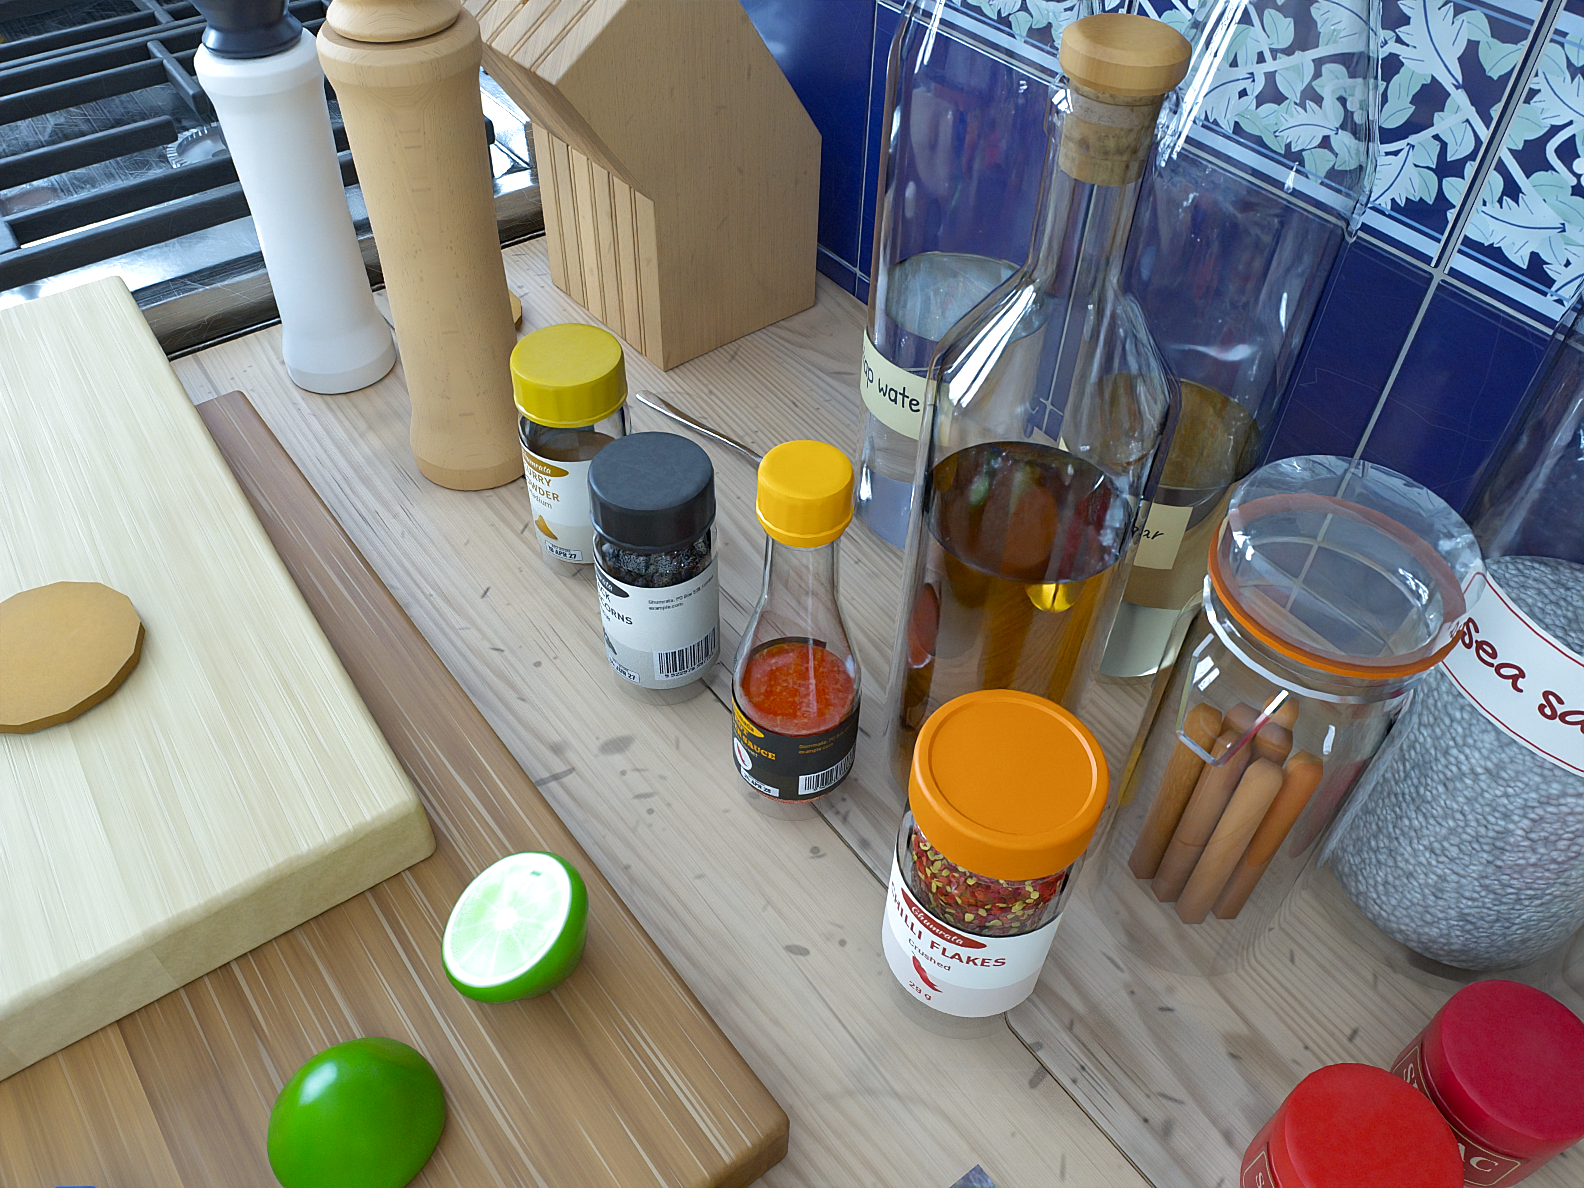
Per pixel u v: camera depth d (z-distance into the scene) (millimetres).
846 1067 372
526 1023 352
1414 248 400
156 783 370
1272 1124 334
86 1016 337
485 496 556
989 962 336
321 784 371
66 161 690
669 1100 337
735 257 611
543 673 482
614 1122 332
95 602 413
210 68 492
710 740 461
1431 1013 387
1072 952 401
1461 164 375
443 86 430
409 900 379
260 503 509
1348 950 403
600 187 590
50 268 610
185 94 752
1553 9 335
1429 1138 316
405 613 468
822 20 603
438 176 453
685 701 474
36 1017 325
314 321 581
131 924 336
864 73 594
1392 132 390
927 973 352
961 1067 373
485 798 407
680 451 419
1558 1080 328
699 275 602
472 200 469
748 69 547
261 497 511
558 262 666
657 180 550
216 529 451
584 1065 343
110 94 766
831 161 647
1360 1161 312
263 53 492
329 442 582
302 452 576
